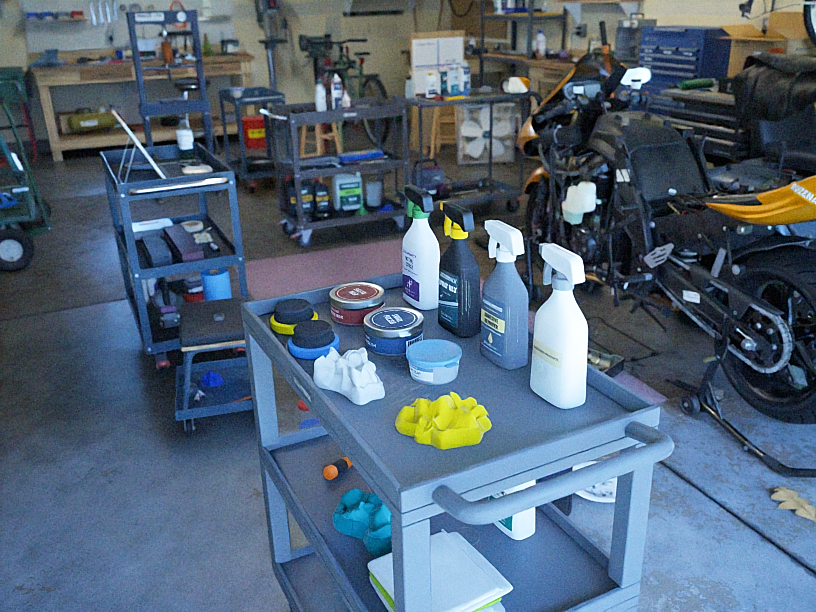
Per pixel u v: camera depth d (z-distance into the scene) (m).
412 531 1.039
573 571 1.399
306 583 1.858
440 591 1.272
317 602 1.799
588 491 2.428
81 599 2.056
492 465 1.068
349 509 1.508
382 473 1.055
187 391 2.740
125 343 3.587
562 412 1.256
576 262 1.189
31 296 4.198
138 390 3.151
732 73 4.643
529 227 4.089
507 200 5.844
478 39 8.526
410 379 1.378
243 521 2.344
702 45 5.096
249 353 1.671
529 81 3.472
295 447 1.809
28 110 7.543
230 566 2.160
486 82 8.540
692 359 3.278
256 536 2.277
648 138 3.089
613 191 3.085
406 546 1.044
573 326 1.214
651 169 3.030
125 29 8.172
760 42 4.419
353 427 1.230
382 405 1.293
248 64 8.220
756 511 2.323
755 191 2.523
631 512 1.251
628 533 1.268
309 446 1.811
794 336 2.541
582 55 6.918
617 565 1.309
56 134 7.689
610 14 6.522
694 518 2.300
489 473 1.071
